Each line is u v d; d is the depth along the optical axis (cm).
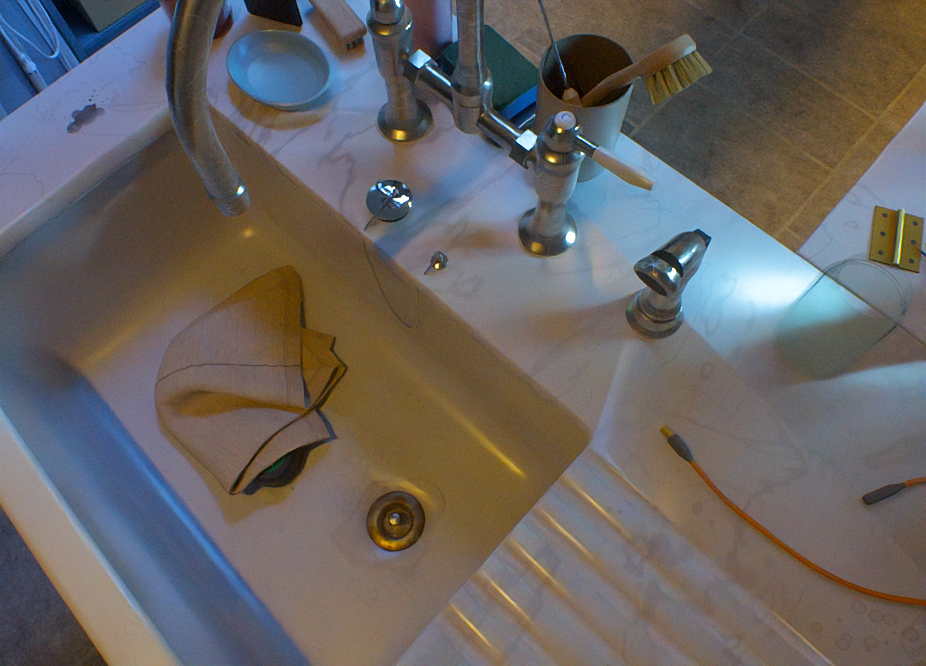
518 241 71.0
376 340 93.5
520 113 76.8
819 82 193.7
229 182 45.6
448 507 85.8
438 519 85.4
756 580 58.5
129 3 195.4
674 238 54.5
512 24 203.2
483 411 87.9
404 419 89.8
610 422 63.7
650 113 190.6
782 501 60.9
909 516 60.2
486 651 56.8
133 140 77.7
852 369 65.3
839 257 69.7
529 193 73.1
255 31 78.9
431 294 69.2
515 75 74.3
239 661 71.5
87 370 92.6
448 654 56.8
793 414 63.8
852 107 190.3
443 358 86.1
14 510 64.6
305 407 87.1
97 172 76.9
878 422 63.3
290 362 90.4
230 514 85.6
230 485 82.1
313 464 88.1
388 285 81.4
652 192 72.9
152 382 92.2
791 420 63.6
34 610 145.4
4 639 143.3
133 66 80.4
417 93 78.2
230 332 89.6
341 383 91.9
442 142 75.7
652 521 60.8
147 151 81.6
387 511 87.3
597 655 56.6
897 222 70.6
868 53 197.4
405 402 90.6
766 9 204.0
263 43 79.7
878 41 199.1
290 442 84.6
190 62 37.5
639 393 64.7
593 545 59.8
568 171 59.7
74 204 78.6
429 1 72.1
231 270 98.1
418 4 72.7
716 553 59.4
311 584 82.6
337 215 73.2
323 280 96.3
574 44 66.8
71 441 80.4
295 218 90.2
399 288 79.2
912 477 61.4
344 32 78.3
